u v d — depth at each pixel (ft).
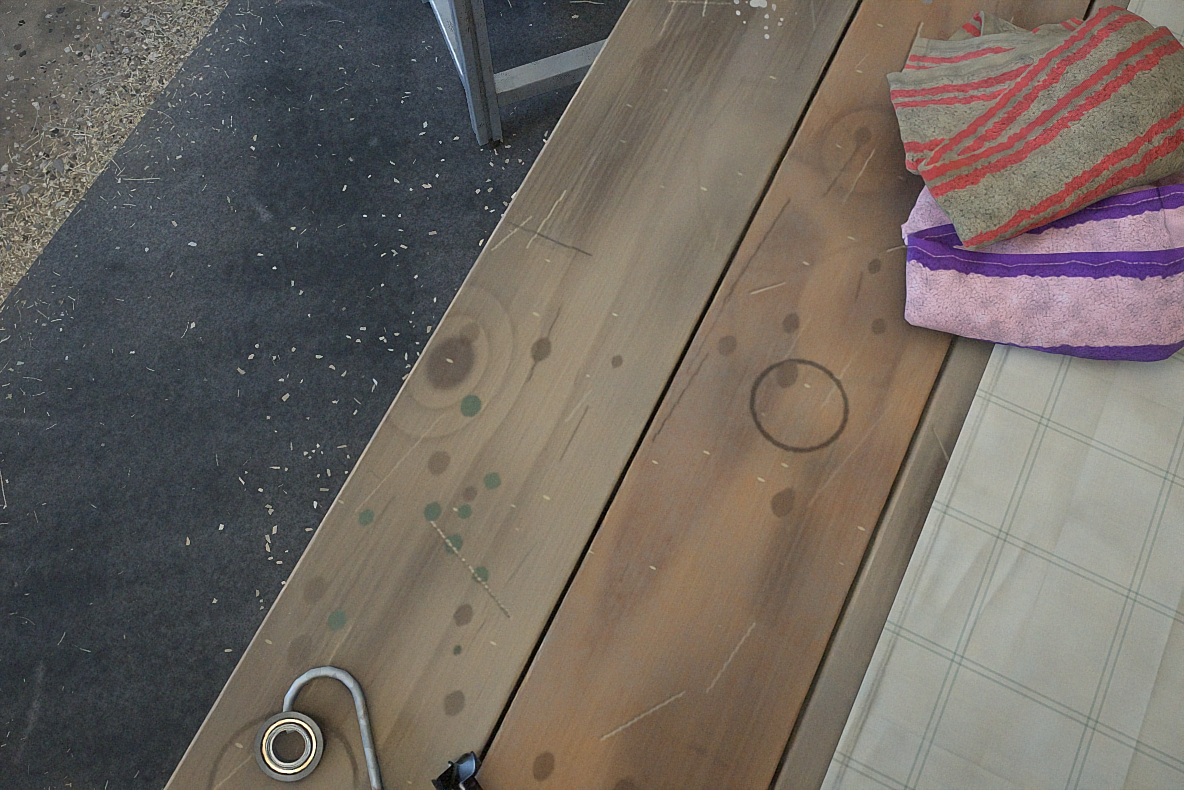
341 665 1.763
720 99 2.143
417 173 5.458
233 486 4.892
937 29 2.202
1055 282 1.865
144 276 5.254
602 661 1.765
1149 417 1.908
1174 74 1.839
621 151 2.101
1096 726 1.727
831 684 1.755
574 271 2.011
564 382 1.935
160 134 5.532
